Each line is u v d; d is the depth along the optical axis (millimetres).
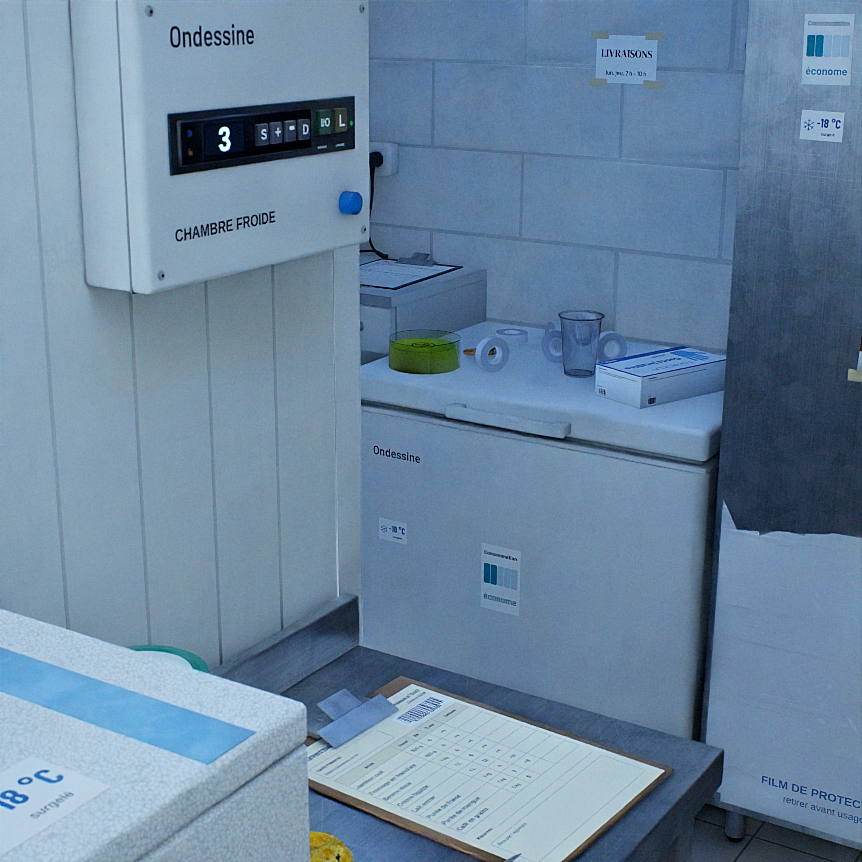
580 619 2828
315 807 1294
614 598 2775
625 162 3286
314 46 1311
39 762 875
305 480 1539
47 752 887
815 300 2394
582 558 2792
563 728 1436
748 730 2658
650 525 2694
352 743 1397
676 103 3185
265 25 1249
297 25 1286
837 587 2496
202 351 1363
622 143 3277
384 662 1576
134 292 1193
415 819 1269
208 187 1221
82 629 1285
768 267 2424
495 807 1289
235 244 1263
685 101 3173
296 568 1551
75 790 844
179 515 1373
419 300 3307
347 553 1627
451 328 3449
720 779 1401
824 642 2534
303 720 952
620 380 2750
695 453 2604
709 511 2654
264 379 1451
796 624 2555
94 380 1248
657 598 2724
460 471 2896
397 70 3548
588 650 2836
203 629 1432
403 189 3624
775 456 2500
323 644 1555
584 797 1305
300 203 1332
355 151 1392
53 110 1159
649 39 3180
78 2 1145
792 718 2604
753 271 2440
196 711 940
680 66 3160
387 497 3012
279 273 1444
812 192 2353
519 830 1253
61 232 1188
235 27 1216
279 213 1308
